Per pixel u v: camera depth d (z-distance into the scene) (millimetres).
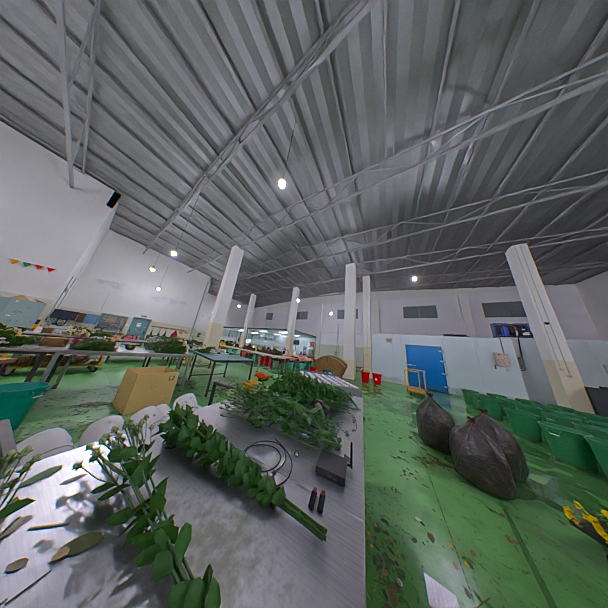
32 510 351
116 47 3852
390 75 3545
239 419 873
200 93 4393
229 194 7302
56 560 283
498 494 1419
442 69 3336
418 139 4462
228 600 262
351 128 4501
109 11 3441
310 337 17763
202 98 4483
